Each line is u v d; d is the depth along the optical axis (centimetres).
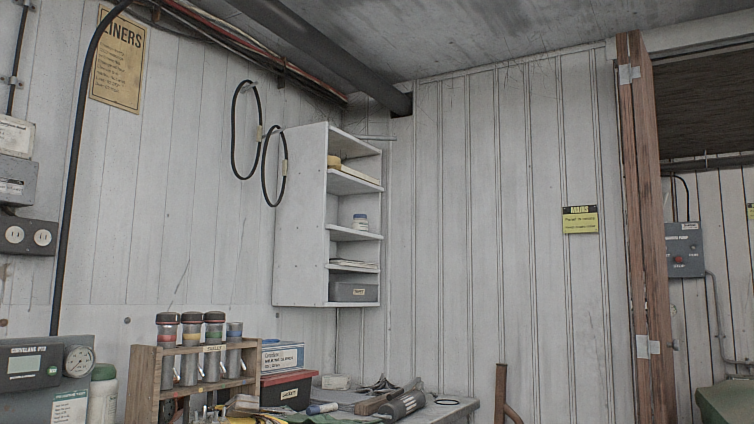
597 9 170.2
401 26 182.7
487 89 209.9
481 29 183.9
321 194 189.0
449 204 210.8
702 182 324.8
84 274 133.5
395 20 178.8
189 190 164.3
